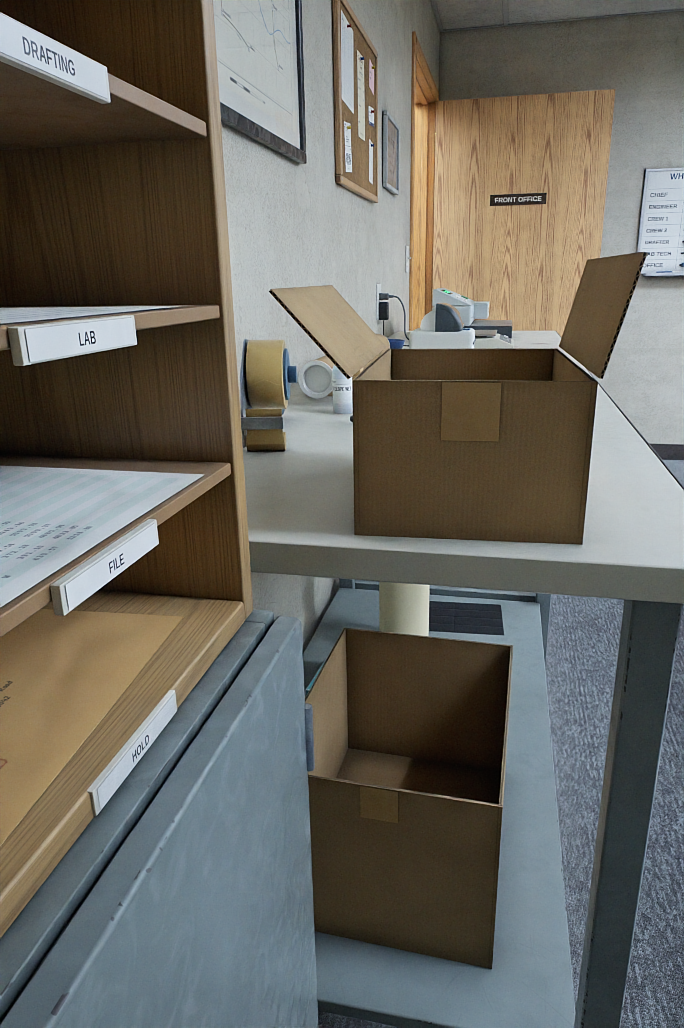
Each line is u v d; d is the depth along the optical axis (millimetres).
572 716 1884
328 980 909
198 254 409
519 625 1823
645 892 1345
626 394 4386
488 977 910
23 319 265
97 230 417
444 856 881
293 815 498
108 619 450
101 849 291
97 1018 251
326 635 1789
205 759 347
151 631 434
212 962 358
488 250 4091
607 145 3801
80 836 298
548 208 3957
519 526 613
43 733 337
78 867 282
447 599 1977
